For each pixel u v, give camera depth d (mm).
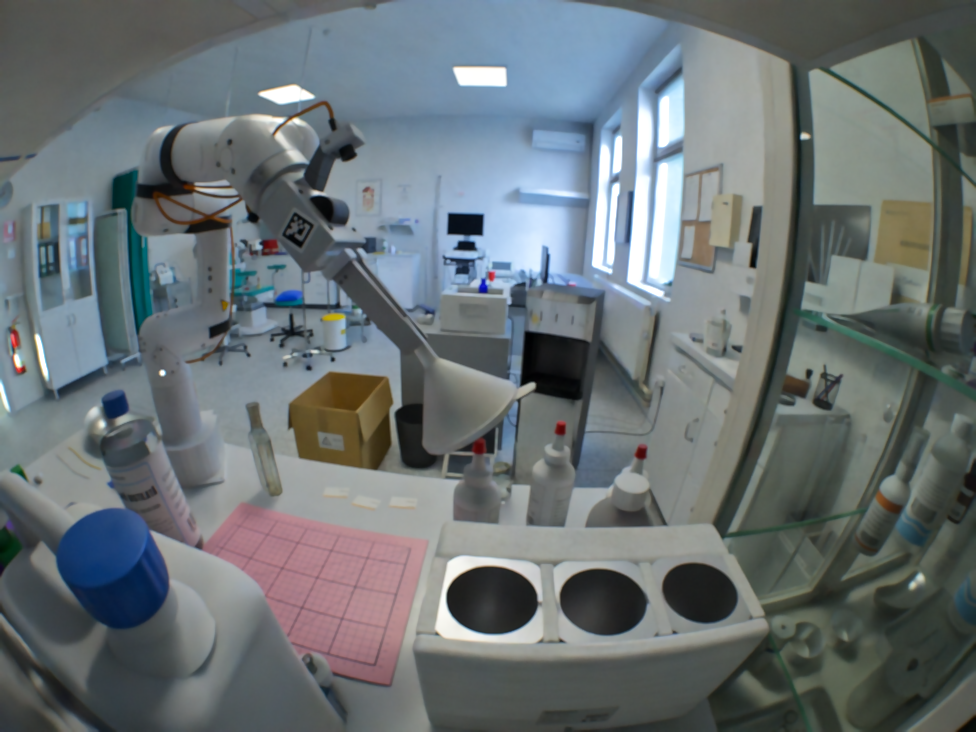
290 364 3526
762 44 167
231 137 288
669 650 175
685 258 2275
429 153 5572
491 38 2771
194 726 66
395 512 529
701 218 2015
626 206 3550
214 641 107
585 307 1625
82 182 2202
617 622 251
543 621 205
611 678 182
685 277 2302
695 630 186
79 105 168
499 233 5923
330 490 558
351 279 349
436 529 503
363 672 278
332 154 329
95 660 61
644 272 3567
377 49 2927
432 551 462
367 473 614
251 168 299
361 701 247
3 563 76
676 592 259
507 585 257
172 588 106
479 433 350
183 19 133
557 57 3084
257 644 129
